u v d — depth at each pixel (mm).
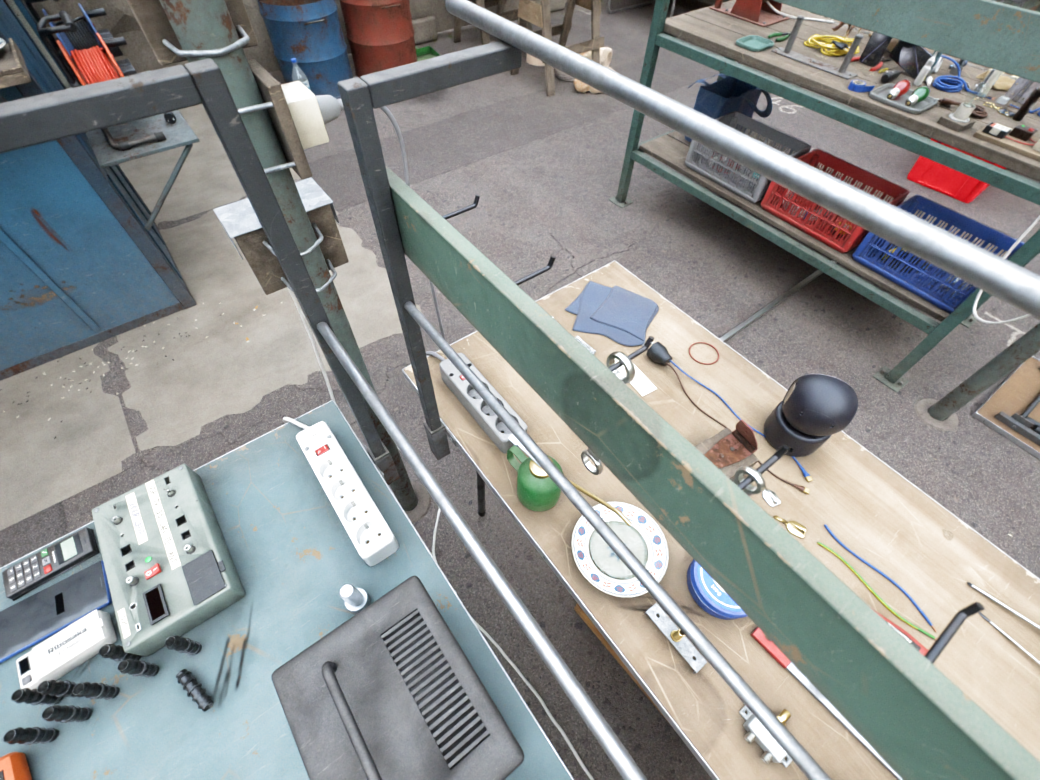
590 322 966
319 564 682
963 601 660
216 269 2185
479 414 790
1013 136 1345
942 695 218
